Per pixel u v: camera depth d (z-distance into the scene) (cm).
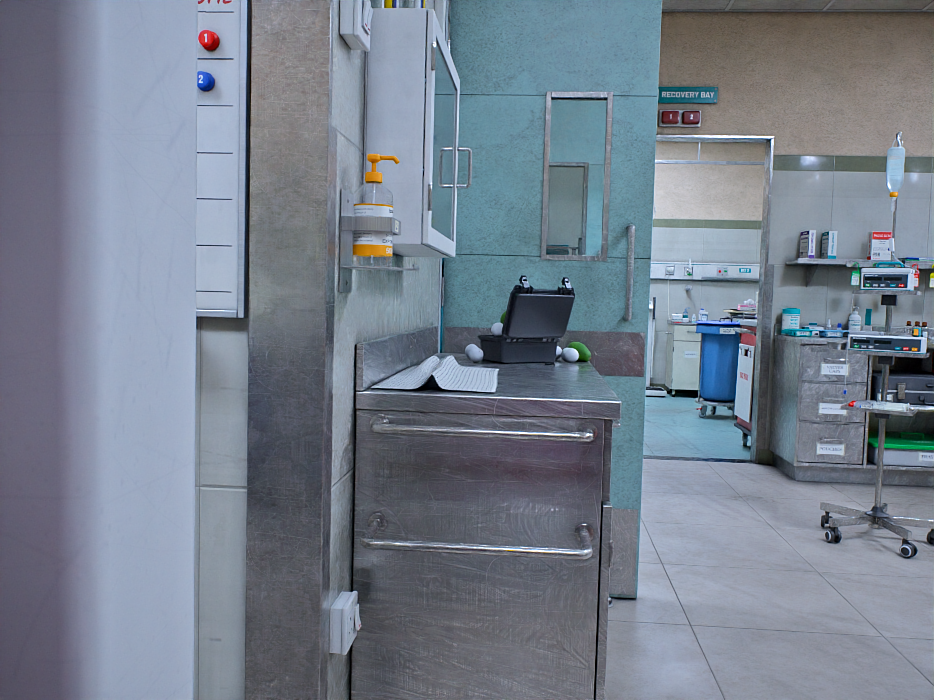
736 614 265.9
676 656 233.0
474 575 150.4
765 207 516.0
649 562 316.7
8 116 8.6
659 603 273.7
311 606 130.1
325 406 128.6
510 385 167.2
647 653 234.4
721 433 639.5
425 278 237.9
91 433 8.9
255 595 130.8
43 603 8.9
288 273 127.2
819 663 231.0
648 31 264.1
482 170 271.2
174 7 10.4
